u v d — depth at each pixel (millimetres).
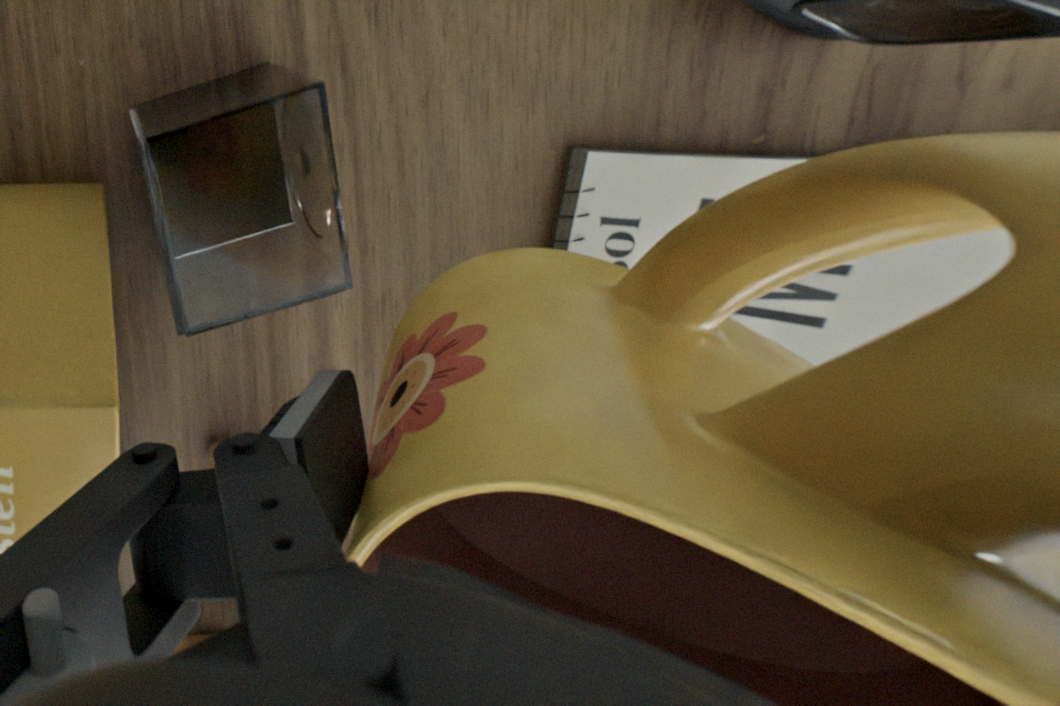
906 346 89
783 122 323
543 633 60
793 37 316
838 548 89
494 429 106
